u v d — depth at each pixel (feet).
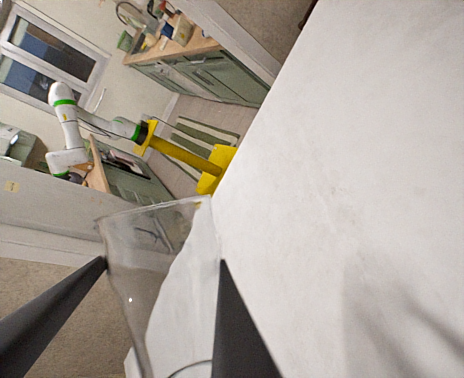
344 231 1.507
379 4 1.856
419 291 1.163
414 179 1.324
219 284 0.510
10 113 10.495
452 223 1.154
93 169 8.243
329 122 1.845
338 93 1.870
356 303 1.338
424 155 1.325
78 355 3.909
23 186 4.059
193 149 10.088
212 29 3.269
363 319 1.291
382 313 1.240
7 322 0.402
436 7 1.533
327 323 1.412
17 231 3.119
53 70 10.791
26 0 9.567
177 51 5.437
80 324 3.739
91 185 7.634
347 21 2.037
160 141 6.802
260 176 2.205
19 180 4.176
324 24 2.228
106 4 10.707
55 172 5.481
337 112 1.821
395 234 1.307
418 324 1.129
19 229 3.171
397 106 1.514
